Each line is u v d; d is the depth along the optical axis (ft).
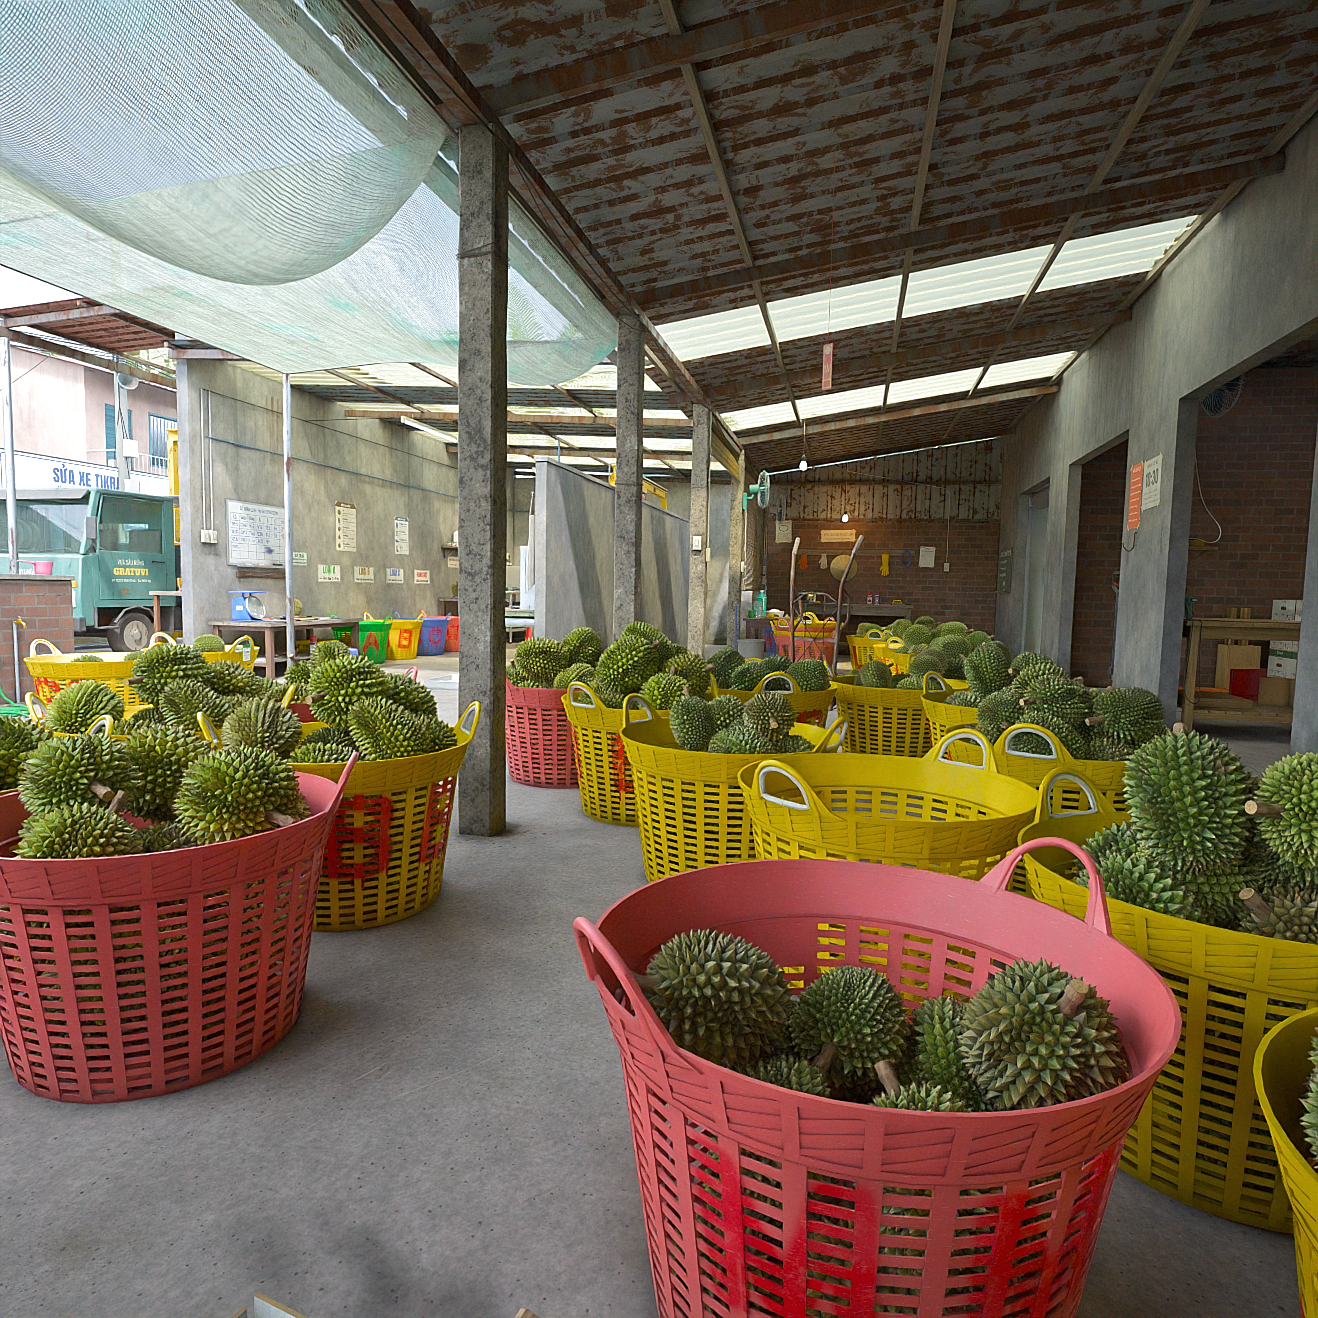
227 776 5.142
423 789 8.086
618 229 13.944
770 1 9.135
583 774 11.154
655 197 13.006
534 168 10.887
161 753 5.973
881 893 4.599
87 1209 4.034
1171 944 3.988
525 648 12.825
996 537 39.796
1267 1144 3.959
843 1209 2.615
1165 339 18.886
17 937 4.613
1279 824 4.093
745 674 12.671
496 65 9.533
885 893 4.592
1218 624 18.186
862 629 29.898
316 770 6.950
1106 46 10.530
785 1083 3.364
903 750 13.807
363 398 31.197
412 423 29.190
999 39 10.156
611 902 8.212
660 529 37.137
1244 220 15.086
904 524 40.692
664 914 4.269
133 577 31.706
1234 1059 3.946
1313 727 12.244
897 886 4.579
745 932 4.525
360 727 7.481
